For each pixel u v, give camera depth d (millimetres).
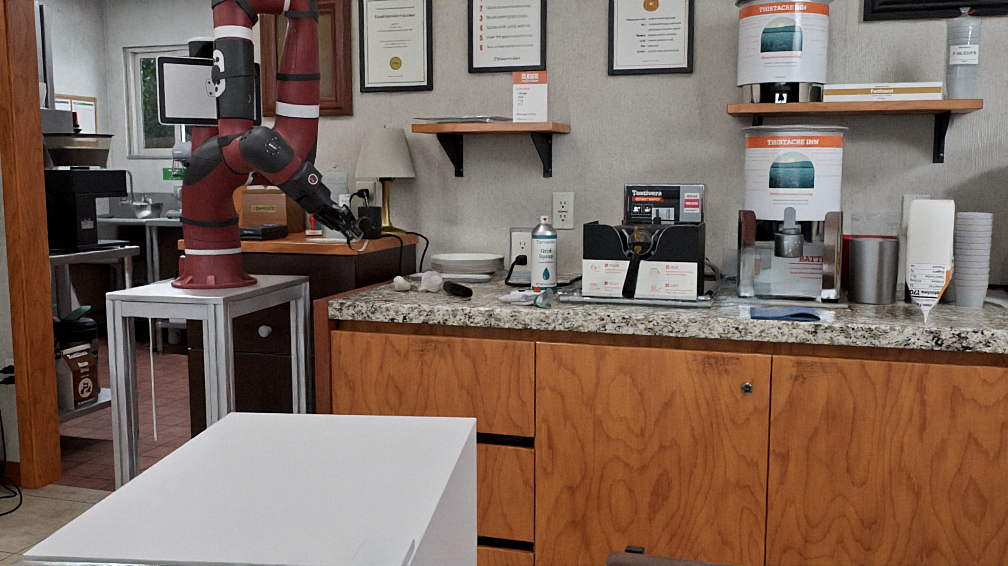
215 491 1102
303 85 2332
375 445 1285
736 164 2759
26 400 3630
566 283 2594
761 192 2316
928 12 2543
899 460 1970
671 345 2134
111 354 2259
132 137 6975
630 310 2158
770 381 2052
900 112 2504
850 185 2673
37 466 3670
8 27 3467
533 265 2435
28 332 3604
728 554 2100
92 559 916
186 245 2366
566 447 2185
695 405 2084
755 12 2482
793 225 2231
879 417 1972
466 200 3020
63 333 4183
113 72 6914
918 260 1982
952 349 1910
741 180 2760
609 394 2140
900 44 2594
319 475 1159
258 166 2120
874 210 2662
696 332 2059
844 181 2677
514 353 2196
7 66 3479
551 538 2222
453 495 1189
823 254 2239
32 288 3615
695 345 2118
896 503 1982
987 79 2540
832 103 2457
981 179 2572
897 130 2621
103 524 1000
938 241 1962
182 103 2304
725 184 2775
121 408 2269
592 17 2835
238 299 2238
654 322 2084
